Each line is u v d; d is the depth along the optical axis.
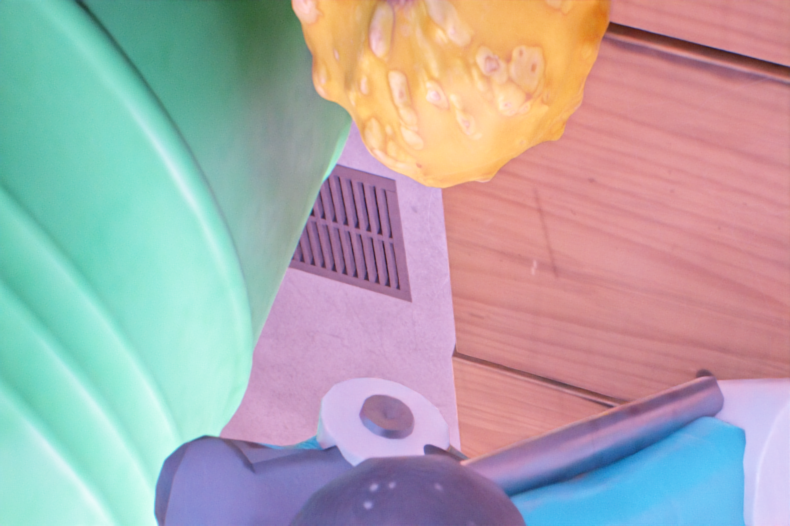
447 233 0.304
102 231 0.700
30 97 0.663
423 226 1.641
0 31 0.655
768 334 0.297
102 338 0.701
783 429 0.052
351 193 1.649
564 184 0.278
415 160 0.184
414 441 0.071
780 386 0.054
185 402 0.802
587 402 0.342
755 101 0.244
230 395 0.913
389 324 1.841
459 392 0.358
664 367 0.319
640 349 0.317
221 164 0.808
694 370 0.317
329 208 1.672
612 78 0.250
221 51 0.802
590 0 0.181
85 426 0.690
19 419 0.641
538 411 0.353
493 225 0.296
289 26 0.882
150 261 0.740
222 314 0.837
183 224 0.770
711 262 0.283
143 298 0.735
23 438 0.645
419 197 1.598
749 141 0.252
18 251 0.646
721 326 0.300
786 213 0.265
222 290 0.830
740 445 0.052
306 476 0.065
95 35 0.697
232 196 0.825
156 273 0.746
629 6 0.235
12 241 0.644
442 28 0.165
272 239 0.911
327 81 0.185
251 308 0.899
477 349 0.338
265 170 0.870
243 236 0.850
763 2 0.226
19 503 0.643
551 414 0.352
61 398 0.671
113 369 0.711
